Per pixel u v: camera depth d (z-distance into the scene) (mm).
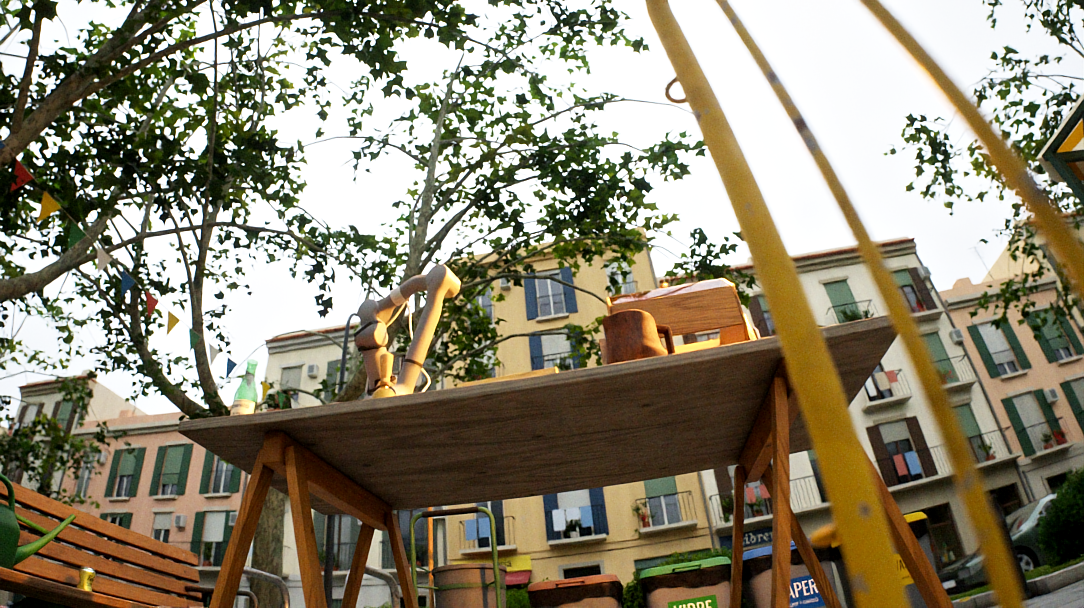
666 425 1258
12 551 1342
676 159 5028
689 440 1356
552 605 2445
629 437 1297
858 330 994
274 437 1124
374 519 1490
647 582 2459
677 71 607
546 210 9203
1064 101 6996
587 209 7881
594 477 1524
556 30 9127
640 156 6833
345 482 1368
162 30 4844
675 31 637
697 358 1026
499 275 7902
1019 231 11144
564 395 1083
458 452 1289
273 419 1102
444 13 4657
